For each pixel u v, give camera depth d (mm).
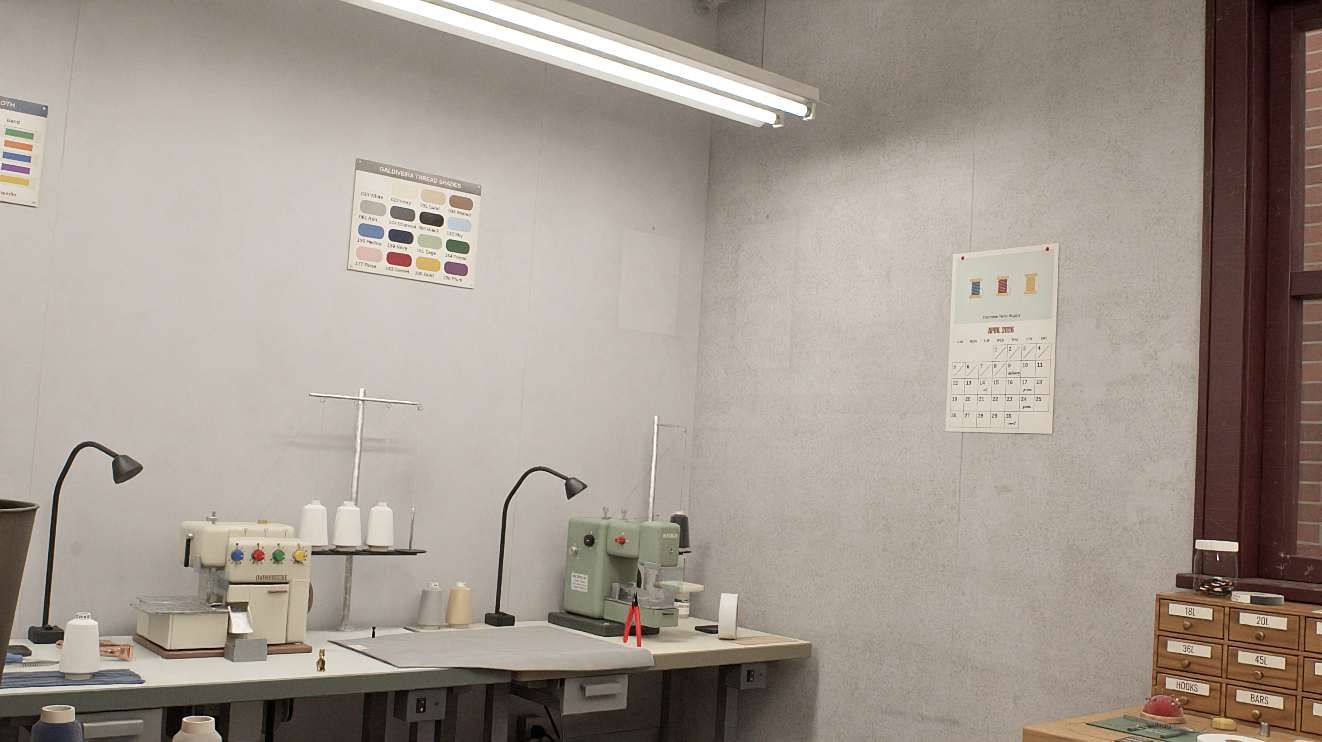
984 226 2933
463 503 3180
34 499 2512
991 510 2844
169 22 2704
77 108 2576
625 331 3534
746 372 3536
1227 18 2483
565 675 2685
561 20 2583
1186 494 2478
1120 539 2583
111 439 2615
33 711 1986
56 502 2481
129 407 2641
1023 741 2044
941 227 3034
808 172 3414
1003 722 2763
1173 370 2525
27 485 2503
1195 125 2533
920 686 2953
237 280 2801
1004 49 2932
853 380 3214
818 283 3345
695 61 2801
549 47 2678
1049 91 2822
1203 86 2526
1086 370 2684
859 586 3133
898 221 3144
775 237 3493
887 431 3109
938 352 3006
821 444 3282
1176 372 2520
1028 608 2742
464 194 3190
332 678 2333
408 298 3086
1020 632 2752
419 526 3097
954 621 2895
